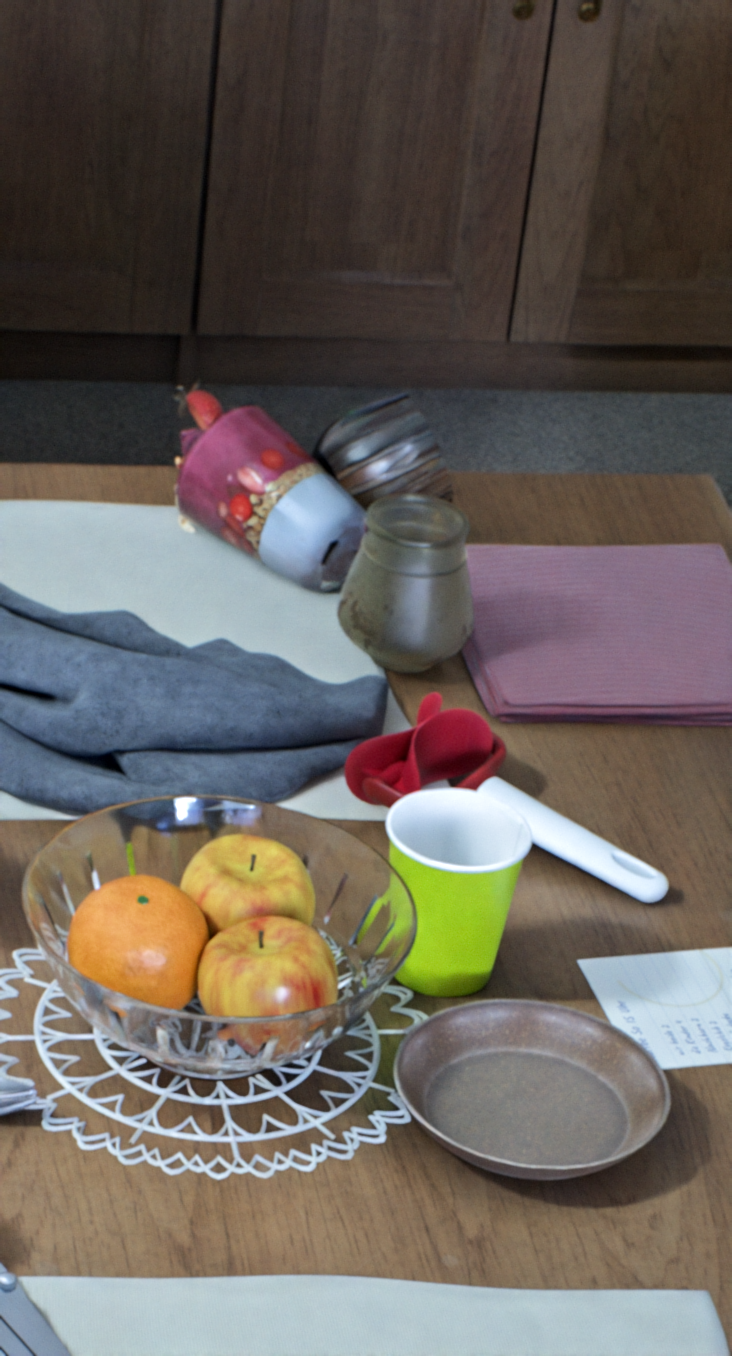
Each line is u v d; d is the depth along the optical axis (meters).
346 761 2.157
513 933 2.093
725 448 4.320
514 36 4.056
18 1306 1.760
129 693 2.156
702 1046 2.024
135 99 4.030
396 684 2.297
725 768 2.261
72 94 4.008
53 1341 1.747
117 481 2.466
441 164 4.137
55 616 2.270
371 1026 2.004
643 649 2.340
